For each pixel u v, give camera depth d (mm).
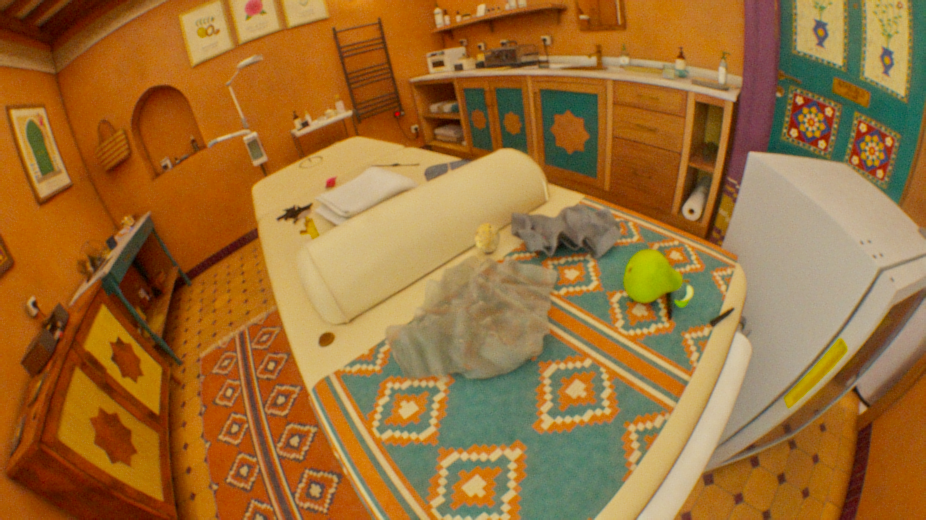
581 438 275
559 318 412
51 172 645
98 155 1125
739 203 532
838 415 473
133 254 1221
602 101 1526
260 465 868
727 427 528
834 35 422
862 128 518
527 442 285
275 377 1230
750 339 496
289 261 661
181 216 1931
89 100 919
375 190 783
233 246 2375
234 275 2062
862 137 537
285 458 901
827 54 519
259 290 1832
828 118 689
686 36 1239
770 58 653
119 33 870
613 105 1486
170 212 1844
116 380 662
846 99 538
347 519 717
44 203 581
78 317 549
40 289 477
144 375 894
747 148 955
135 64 1123
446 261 559
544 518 216
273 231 819
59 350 388
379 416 335
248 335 1483
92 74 842
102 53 832
